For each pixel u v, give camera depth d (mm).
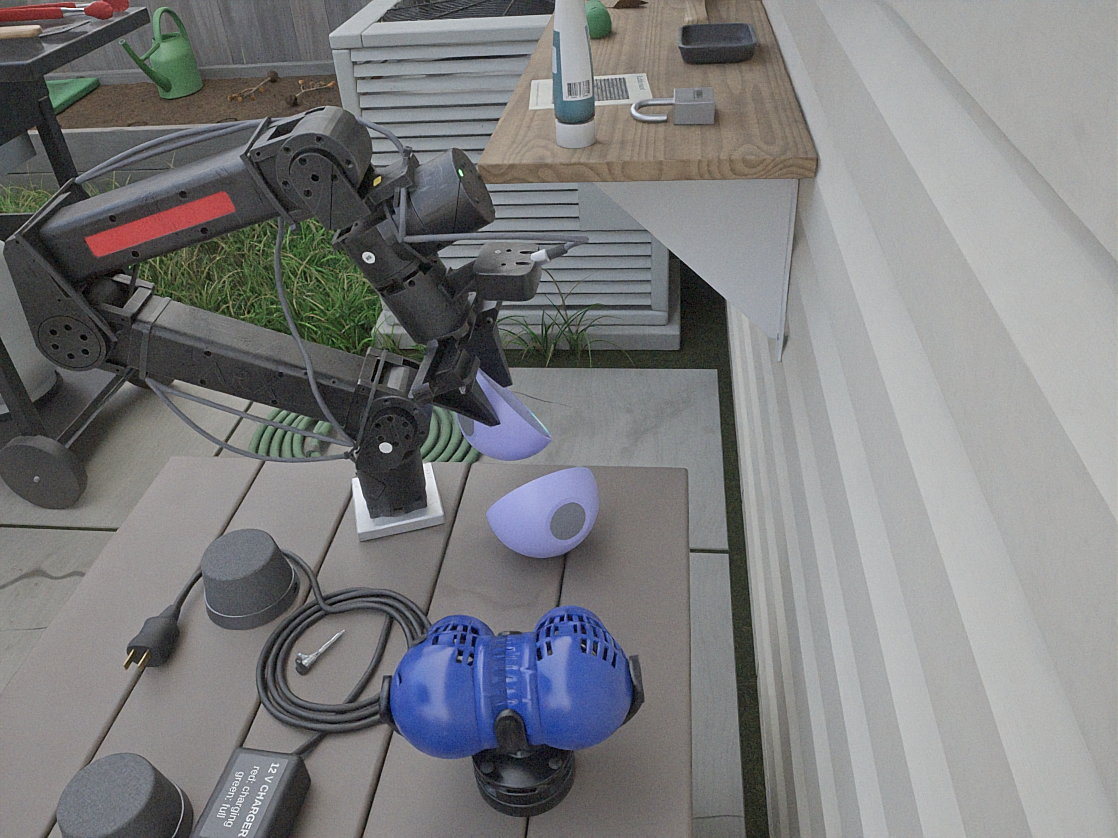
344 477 902
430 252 682
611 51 1020
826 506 657
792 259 860
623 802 599
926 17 413
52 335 700
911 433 438
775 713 963
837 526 613
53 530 1756
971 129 378
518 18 1824
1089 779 262
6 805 626
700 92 805
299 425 1942
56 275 667
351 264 2529
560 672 533
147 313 727
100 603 781
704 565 1565
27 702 698
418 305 701
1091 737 243
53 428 1831
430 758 636
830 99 664
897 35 506
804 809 755
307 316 2274
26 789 635
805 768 730
